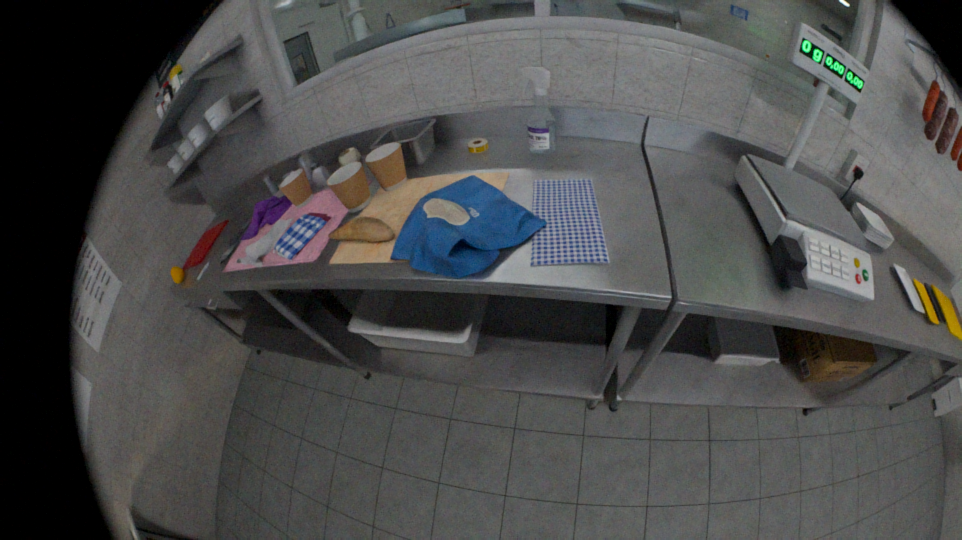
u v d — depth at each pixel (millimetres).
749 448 1177
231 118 364
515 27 479
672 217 581
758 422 1233
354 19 452
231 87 317
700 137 680
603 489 1137
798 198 490
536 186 624
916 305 493
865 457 1049
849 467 1045
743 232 570
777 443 1174
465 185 599
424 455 1201
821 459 1100
